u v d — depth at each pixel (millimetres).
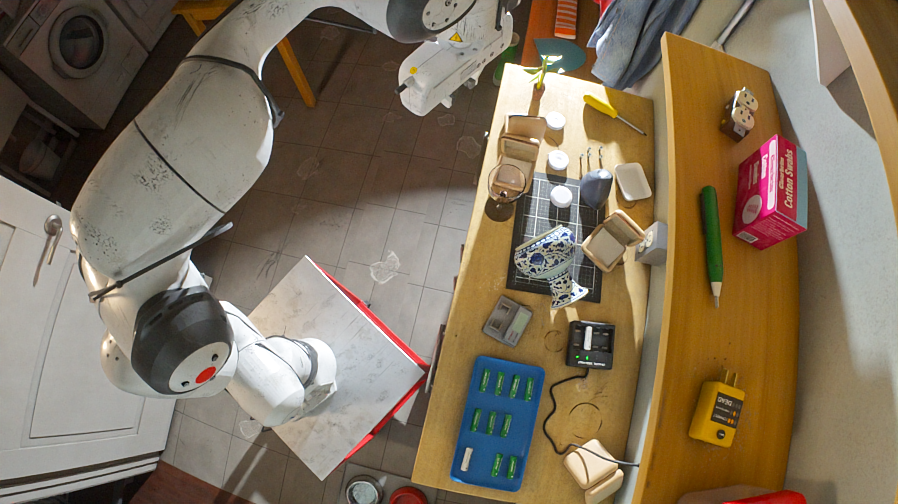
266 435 1587
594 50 1601
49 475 886
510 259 871
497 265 870
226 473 1531
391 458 1571
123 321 264
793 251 399
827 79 344
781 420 344
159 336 263
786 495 248
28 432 792
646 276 863
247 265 1803
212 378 324
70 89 1675
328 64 2139
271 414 552
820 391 315
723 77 472
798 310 378
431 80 443
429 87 451
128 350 271
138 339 258
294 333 958
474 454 760
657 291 810
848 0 154
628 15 867
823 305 340
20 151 1883
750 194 384
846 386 281
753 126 449
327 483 1535
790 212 326
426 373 1011
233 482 1520
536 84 955
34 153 1856
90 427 1073
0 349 694
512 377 804
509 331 808
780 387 354
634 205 911
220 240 1839
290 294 985
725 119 437
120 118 2089
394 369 936
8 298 716
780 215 328
